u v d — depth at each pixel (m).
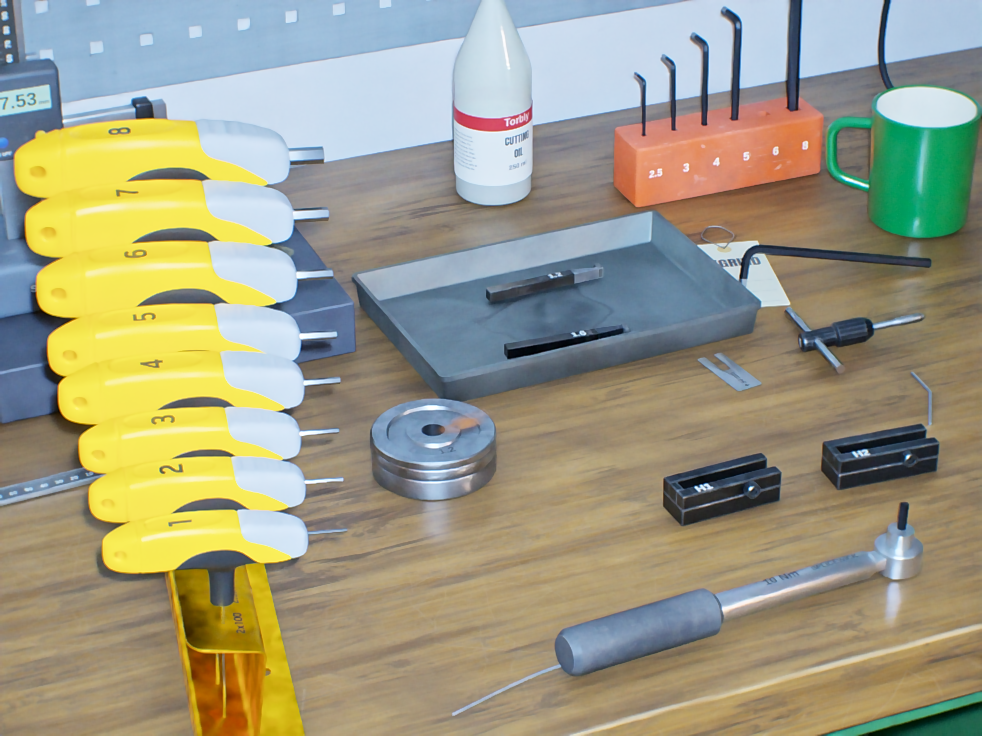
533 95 2.066
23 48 1.644
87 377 1.313
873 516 1.547
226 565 1.275
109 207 1.358
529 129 1.911
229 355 1.333
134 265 1.345
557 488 1.577
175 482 1.279
